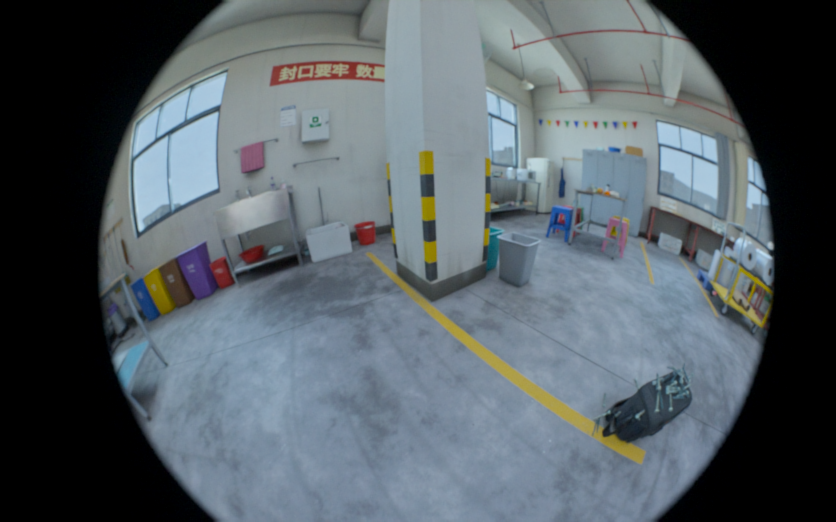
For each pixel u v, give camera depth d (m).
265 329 0.860
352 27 1.090
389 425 0.489
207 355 0.513
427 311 1.094
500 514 0.179
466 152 0.961
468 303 1.150
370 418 0.507
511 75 3.020
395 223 1.317
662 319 0.670
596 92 2.218
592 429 0.347
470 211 1.125
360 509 0.191
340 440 0.407
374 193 2.471
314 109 1.459
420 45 0.548
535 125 4.057
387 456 0.381
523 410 0.508
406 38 0.587
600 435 0.310
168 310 0.624
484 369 0.707
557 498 0.172
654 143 1.661
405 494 0.263
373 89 1.833
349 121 1.877
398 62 0.729
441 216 1.011
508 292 1.234
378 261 1.807
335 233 1.890
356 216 2.432
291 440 0.347
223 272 1.246
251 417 0.355
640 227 2.674
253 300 1.137
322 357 0.748
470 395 0.600
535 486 0.239
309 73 1.232
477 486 0.282
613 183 2.725
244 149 1.159
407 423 0.501
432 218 0.976
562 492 0.185
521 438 0.410
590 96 2.409
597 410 0.406
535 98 3.626
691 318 0.521
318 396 0.554
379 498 0.240
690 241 1.524
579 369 0.607
